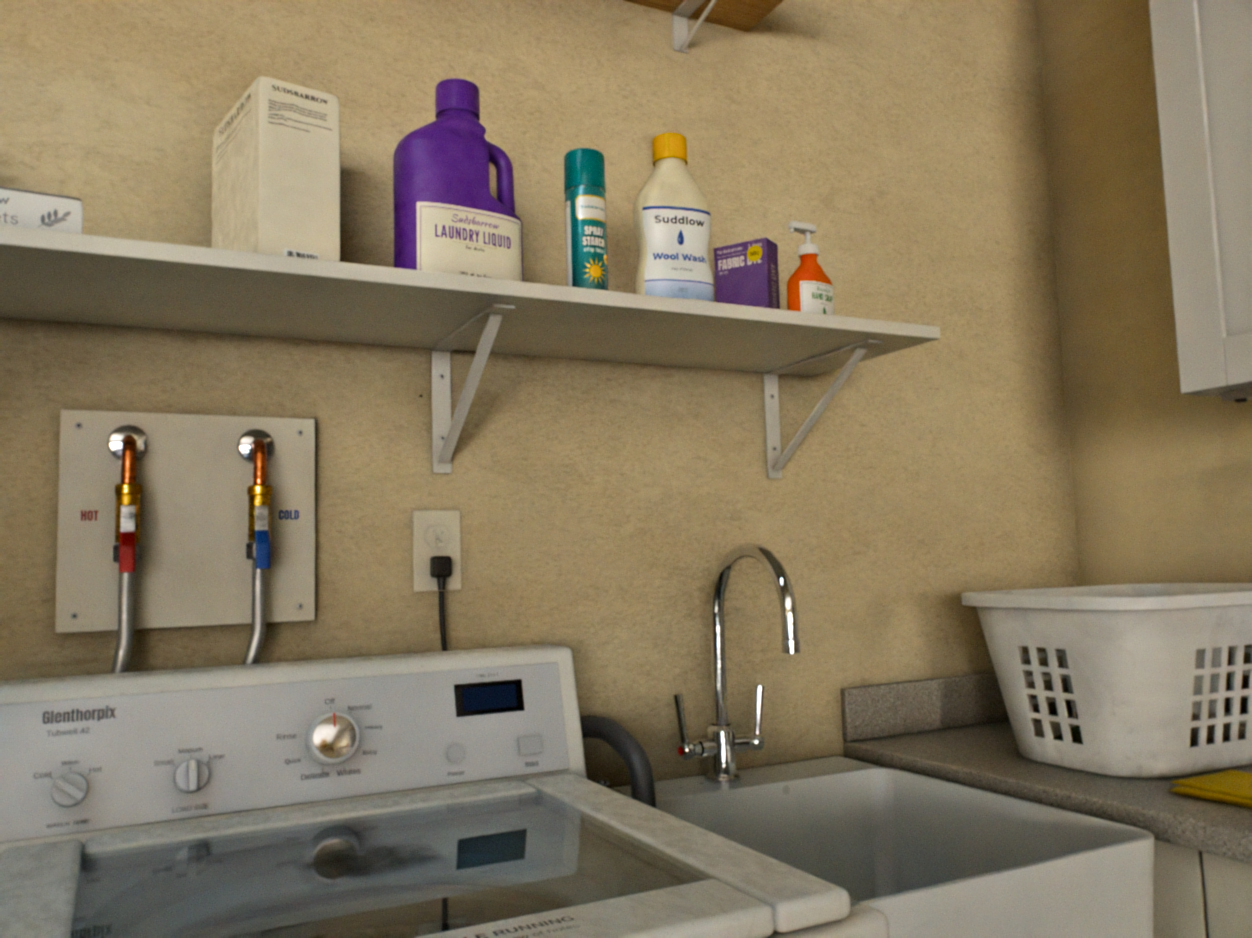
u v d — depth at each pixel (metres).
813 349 1.533
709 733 1.532
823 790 1.537
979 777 1.441
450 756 1.211
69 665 1.209
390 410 1.417
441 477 1.441
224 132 1.252
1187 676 1.365
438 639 1.416
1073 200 2.044
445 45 1.509
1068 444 2.043
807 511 1.729
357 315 1.250
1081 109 2.031
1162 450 1.861
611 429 1.573
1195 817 1.165
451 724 1.228
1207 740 1.492
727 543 1.649
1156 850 1.235
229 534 1.288
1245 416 1.725
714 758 1.522
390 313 1.245
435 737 1.215
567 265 1.331
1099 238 1.988
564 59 1.599
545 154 1.567
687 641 1.597
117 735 1.070
